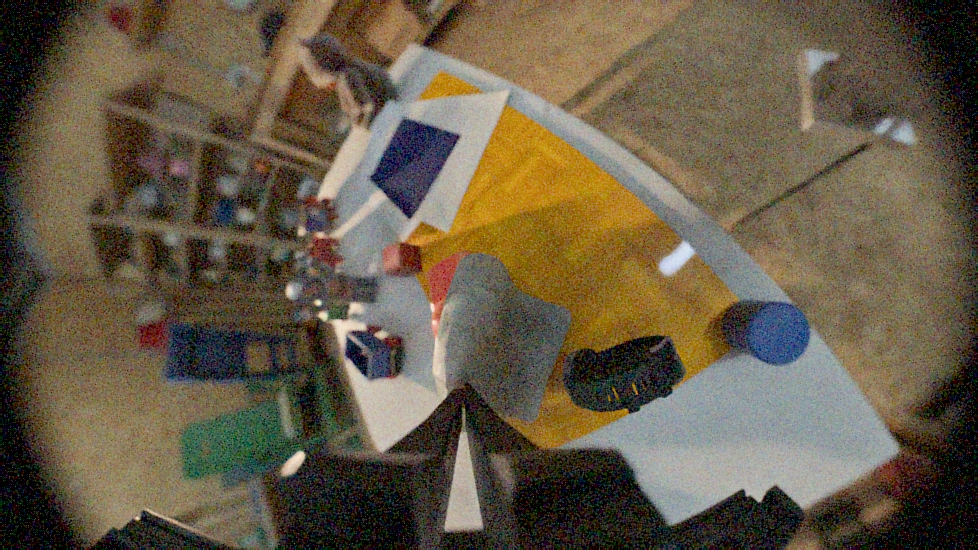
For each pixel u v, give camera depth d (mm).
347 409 1493
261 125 991
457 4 1312
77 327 705
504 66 986
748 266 122
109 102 446
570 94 781
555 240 206
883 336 234
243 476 1112
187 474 740
